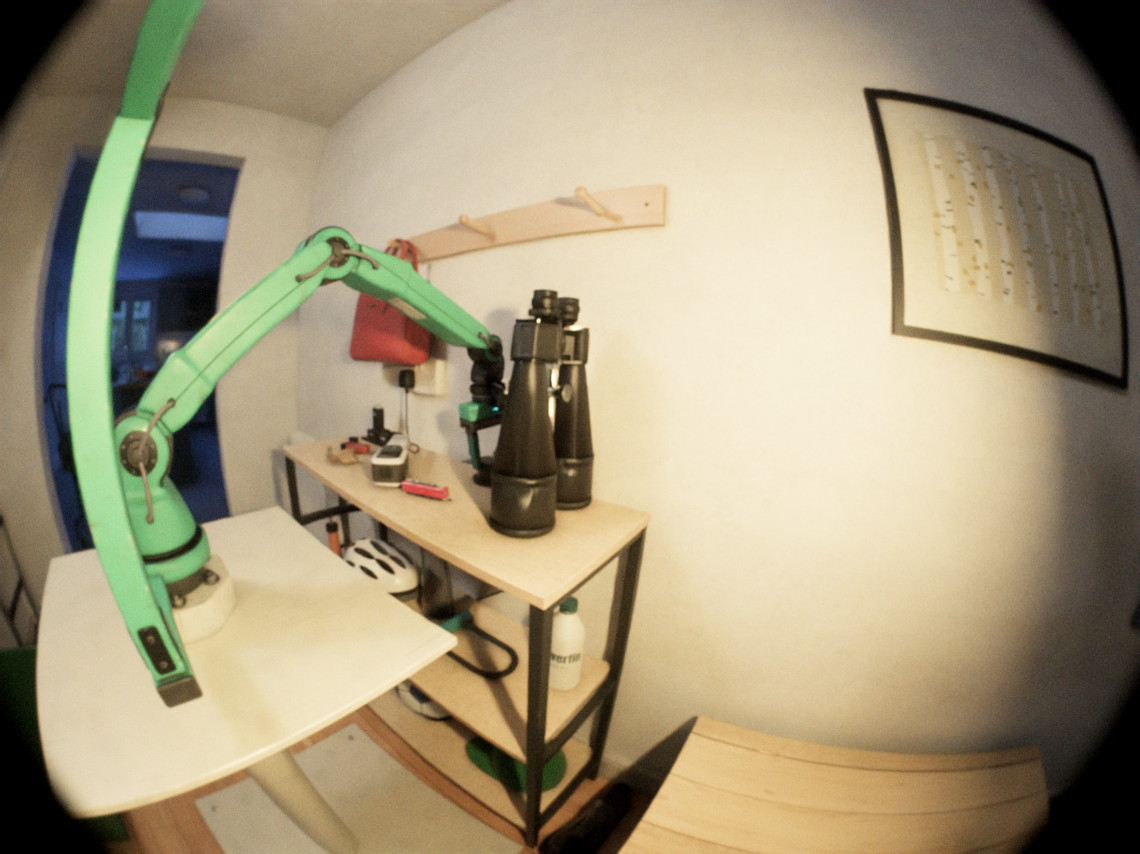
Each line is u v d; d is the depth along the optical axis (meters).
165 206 1.610
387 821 0.535
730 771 0.458
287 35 0.658
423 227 0.968
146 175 1.109
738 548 0.601
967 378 0.371
